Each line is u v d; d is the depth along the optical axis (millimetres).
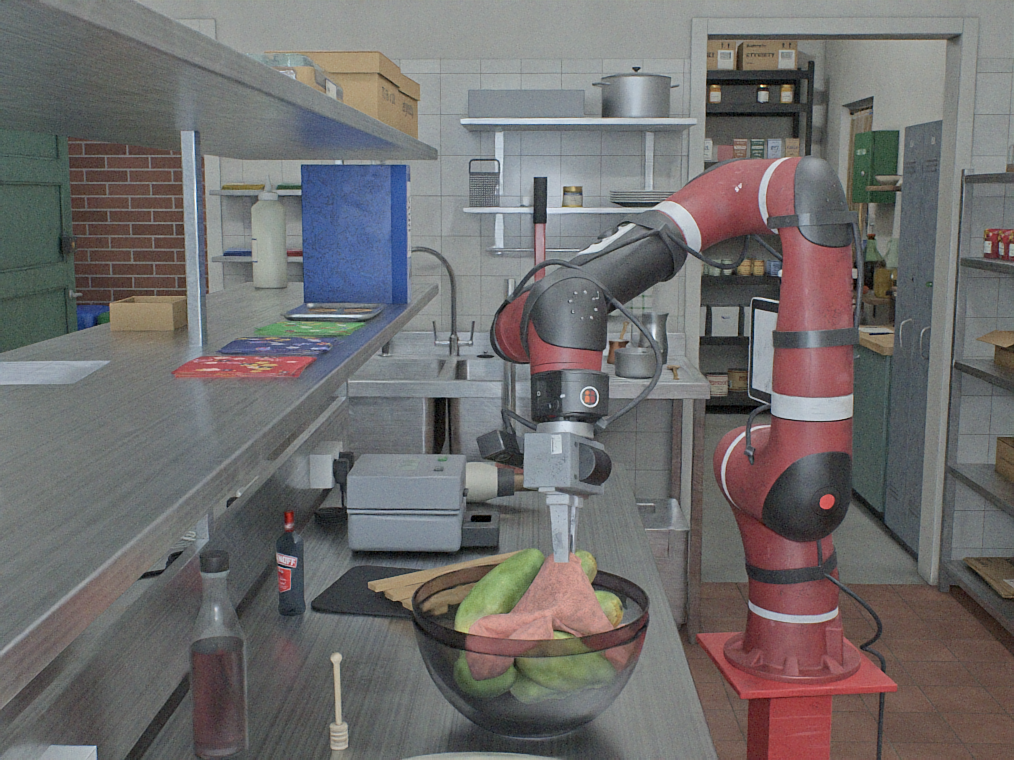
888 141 6680
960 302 4439
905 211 5101
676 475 4601
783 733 1854
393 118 2022
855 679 1805
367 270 2172
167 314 1732
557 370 1376
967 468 4472
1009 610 4051
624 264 1580
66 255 5729
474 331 4600
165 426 1010
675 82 4439
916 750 3284
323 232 2164
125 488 794
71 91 971
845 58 7854
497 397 3930
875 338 5590
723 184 1648
